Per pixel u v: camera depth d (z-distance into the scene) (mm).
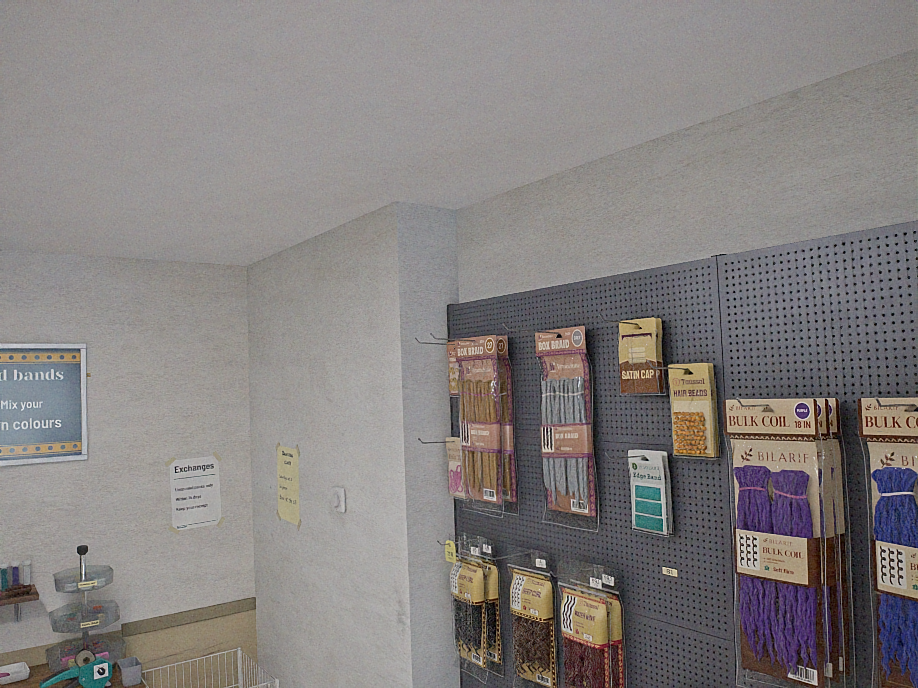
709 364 1428
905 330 1136
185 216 2196
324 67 1203
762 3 1025
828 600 1166
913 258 1126
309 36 1090
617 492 1635
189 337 2959
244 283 3124
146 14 996
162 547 2830
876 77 1227
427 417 2134
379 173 1834
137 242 2544
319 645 2535
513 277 2030
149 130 1453
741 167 1449
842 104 1278
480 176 1896
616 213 1723
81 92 1246
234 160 1677
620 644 1612
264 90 1285
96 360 2727
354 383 2321
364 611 2265
